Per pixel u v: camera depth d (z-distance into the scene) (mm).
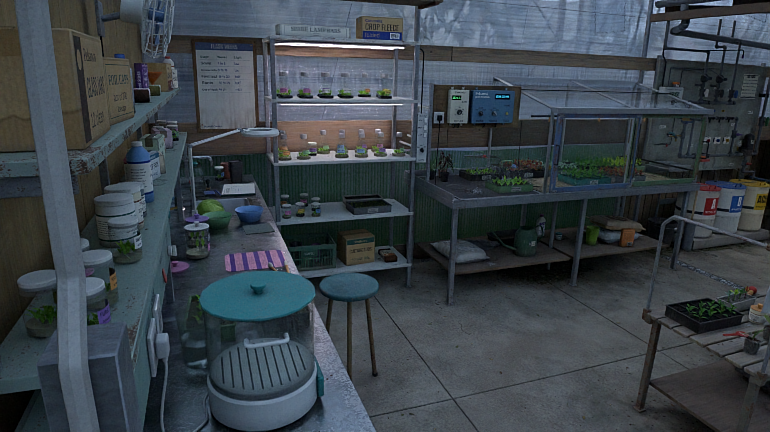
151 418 1092
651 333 2396
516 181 3681
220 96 3516
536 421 2416
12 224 959
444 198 3489
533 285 4018
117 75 1069
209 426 1075
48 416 326
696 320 2209
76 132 698
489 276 4180
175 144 2888
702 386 2424
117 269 1074
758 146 5787
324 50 3689
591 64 4535
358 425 1094
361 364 2870
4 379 680
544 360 2948
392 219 4193
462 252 3849
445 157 3983
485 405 2531
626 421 2420
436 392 2630
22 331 807
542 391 2653
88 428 320
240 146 3665
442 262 3863
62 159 303
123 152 2322
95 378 330
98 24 1674
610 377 2785
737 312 2272
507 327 3333
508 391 2649
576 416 2455
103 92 887
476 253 3867
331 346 1411
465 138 4288
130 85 1174
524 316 3492
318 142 3858
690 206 4960
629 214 5331
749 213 5204
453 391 2641
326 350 1390
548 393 2636
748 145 5319
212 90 3487
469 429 2354
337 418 1115
